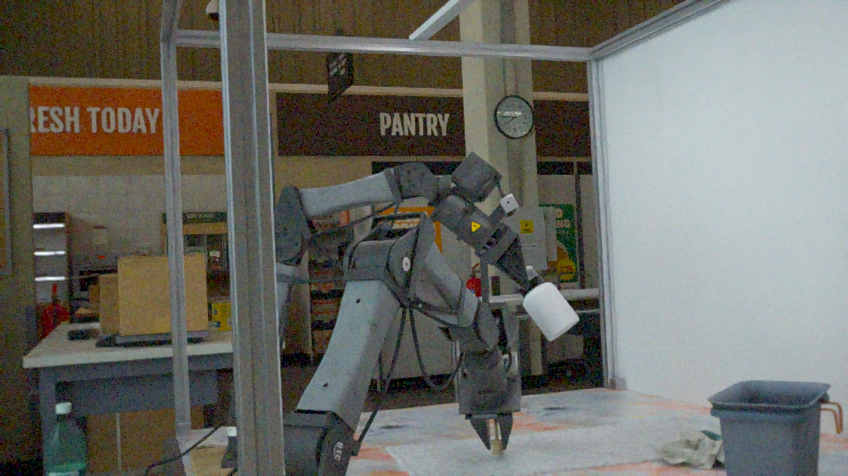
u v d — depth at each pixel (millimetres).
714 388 1772
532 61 11080
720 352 1750
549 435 1577
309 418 945
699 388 1820
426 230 1137
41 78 8916
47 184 8891
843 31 1411
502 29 6951
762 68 1600
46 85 8922
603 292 2128
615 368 2126
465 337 1284
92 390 2513
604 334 2140
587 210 7832
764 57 1594
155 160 9293
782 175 1562
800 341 1533
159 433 3776
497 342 1344
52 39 9012
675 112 1865
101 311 3233
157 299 2559
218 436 1734
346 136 10050
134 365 2495
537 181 7657
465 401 1393
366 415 1905
